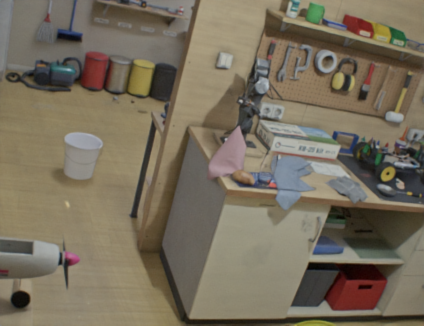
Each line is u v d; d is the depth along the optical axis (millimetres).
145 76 5747
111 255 3111
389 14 2939
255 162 2662
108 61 5866
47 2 5392
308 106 3070
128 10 5669
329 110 3123
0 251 1366
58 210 3394
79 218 3376
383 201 2635
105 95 5625
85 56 5580
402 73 3120
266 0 2706
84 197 3628
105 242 3214
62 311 2579
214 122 2949
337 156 3068
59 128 4553
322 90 3020
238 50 2792
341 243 2963
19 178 3623
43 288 2692
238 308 2704
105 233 3302
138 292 2871
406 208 2673
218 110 2921
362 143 2992
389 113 3186
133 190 3900
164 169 2997
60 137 4395
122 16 5680
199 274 2569
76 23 5577
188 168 2887
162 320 2716
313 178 2670
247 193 2346
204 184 2634
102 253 3105
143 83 5777
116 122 5014
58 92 5348
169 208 3126
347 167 2943
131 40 5830
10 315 1388
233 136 2426
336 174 2797
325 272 2850
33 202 3400
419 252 2911
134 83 5776
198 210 2675
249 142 2798
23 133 4280
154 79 5874
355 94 3095
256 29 2765
